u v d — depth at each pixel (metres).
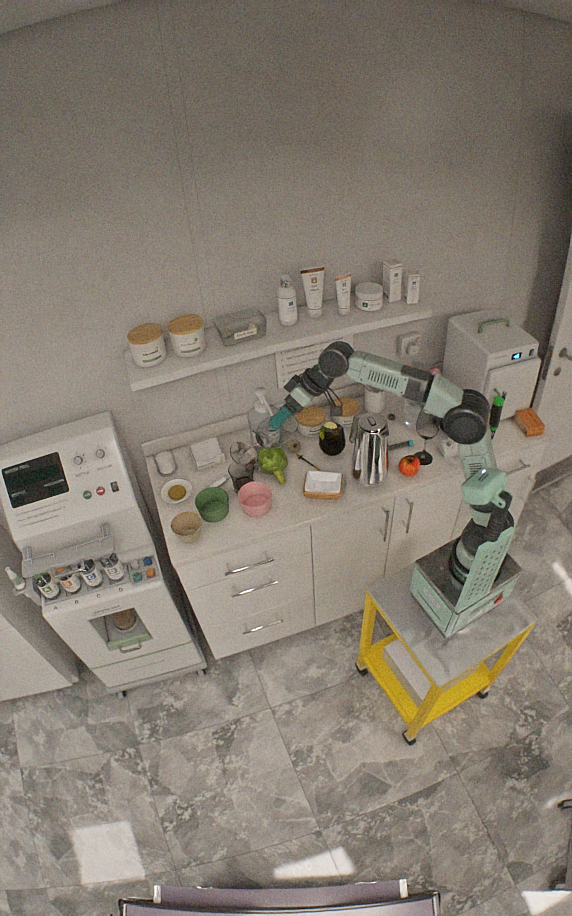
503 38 1.233
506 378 1.786
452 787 1.770
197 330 1.541
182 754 1.975
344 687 2.157
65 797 1.814
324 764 1.912
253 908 0.783
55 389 1.657
